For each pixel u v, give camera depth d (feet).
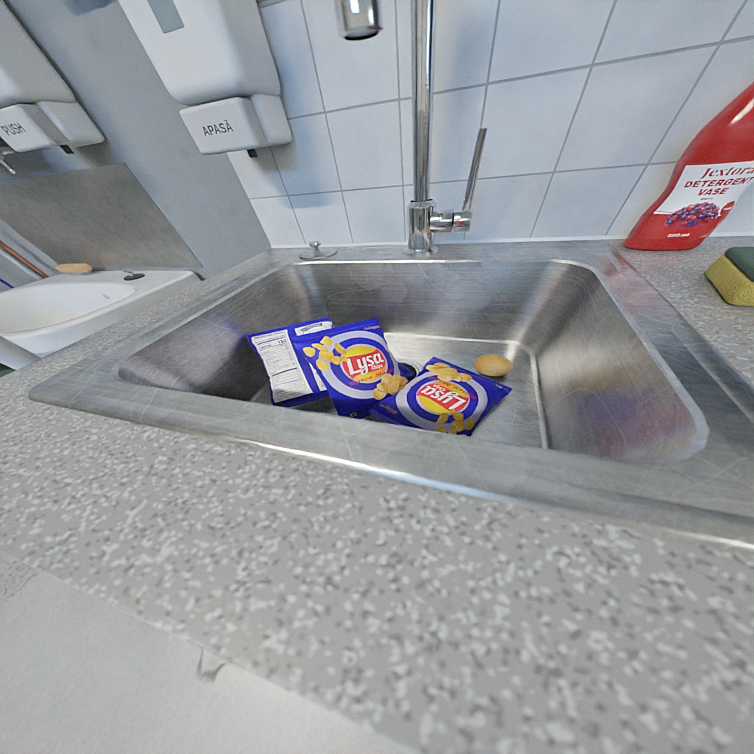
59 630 2.361
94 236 2.104
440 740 0.243
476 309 1.402
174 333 0.964
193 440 0.547
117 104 1.301
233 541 0.391
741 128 0.777
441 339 1.610
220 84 0.933
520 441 1.022
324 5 0.893
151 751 1.813
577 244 1.227
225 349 1.172
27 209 2.028
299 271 1.462
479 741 0.241
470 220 1.146
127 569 0.375
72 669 2.161
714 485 0.381
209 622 0.323
